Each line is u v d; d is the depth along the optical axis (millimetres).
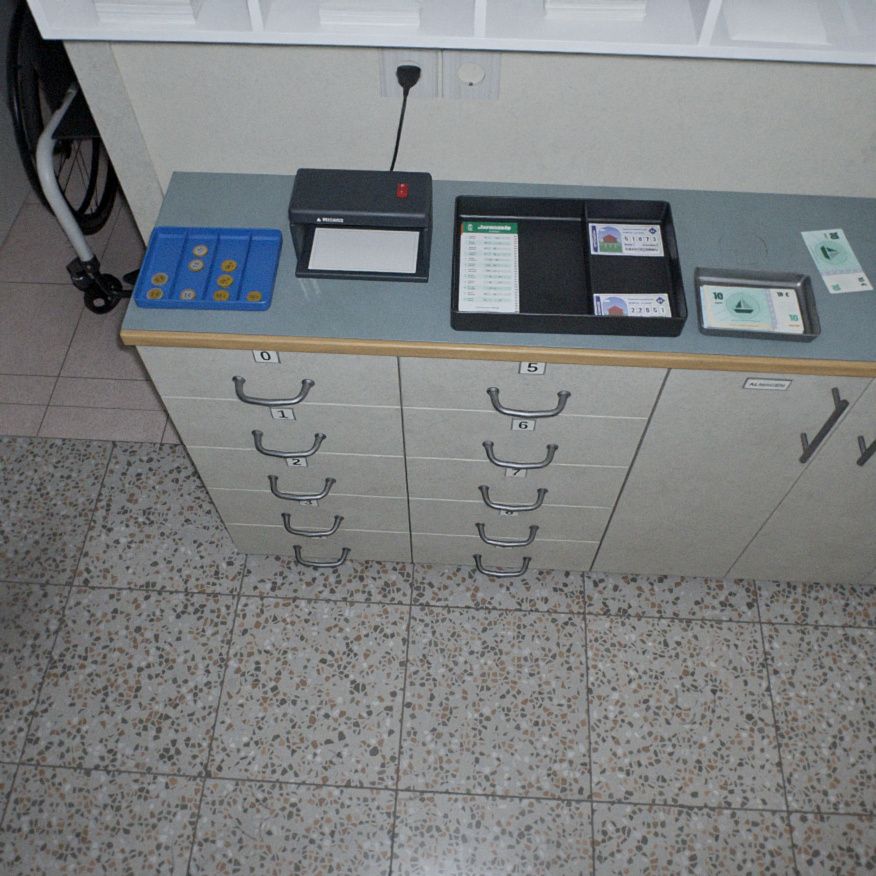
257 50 1182
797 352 1170
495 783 1709
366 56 1181
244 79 1223
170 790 1704
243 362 1267
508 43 881
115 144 1325
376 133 1293
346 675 1829
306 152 1332
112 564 1971
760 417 1311
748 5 900
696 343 1179
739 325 1188
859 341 1180
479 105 1239
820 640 1864
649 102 1217
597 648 1859
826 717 1774
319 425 1408
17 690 1813
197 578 1952
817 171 1303
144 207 1438
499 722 1774
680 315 1181
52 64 2060
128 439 2156
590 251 1269
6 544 1999
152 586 1941
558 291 1227
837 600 1914
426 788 1705
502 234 1287
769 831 1656
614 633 1877
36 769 1725
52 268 2478
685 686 1812
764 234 1293
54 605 1917
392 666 1839
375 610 1908
